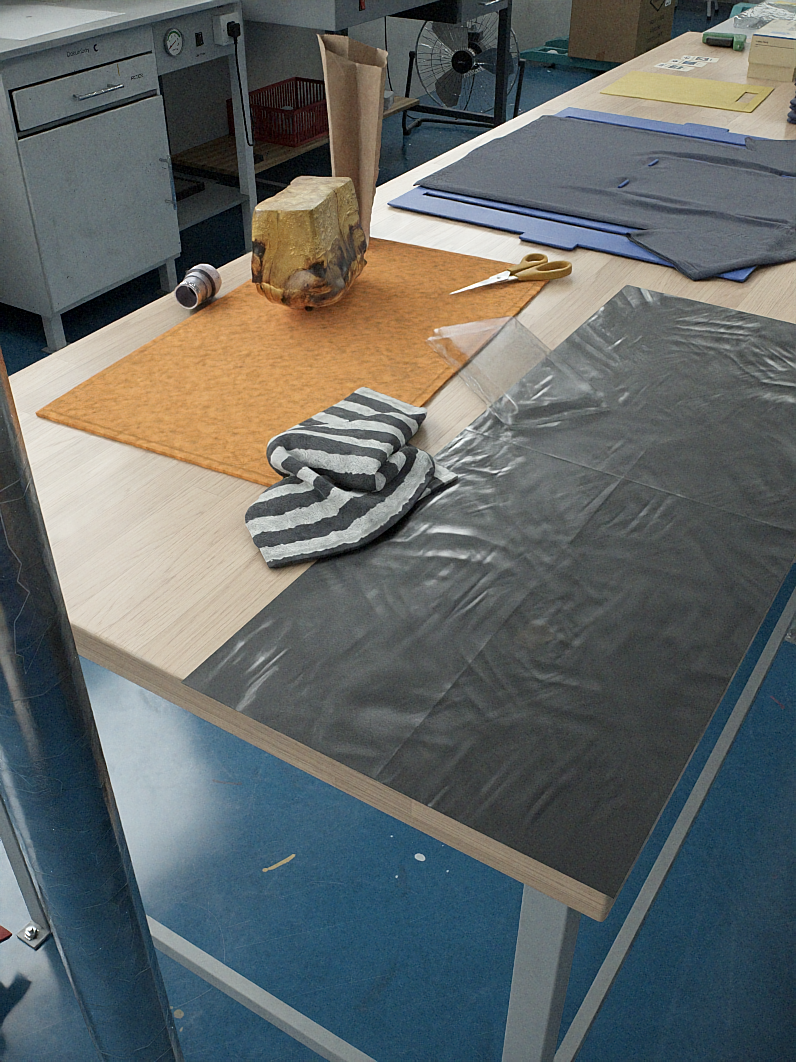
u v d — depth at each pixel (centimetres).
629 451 110.5
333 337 132.0
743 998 146.9
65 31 272.6
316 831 170.9
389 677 83.5
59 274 297.0
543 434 113.4
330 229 132.1
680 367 125.8
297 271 128.8
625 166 185.2
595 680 83.1
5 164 277.9
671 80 240.5
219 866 165.4
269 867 165.3
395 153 467.6
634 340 131.7
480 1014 145.4
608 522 100.3
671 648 86.0
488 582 93.0
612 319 136.7
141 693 196.4
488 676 83.5
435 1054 140.9
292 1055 140.8
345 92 144.1
